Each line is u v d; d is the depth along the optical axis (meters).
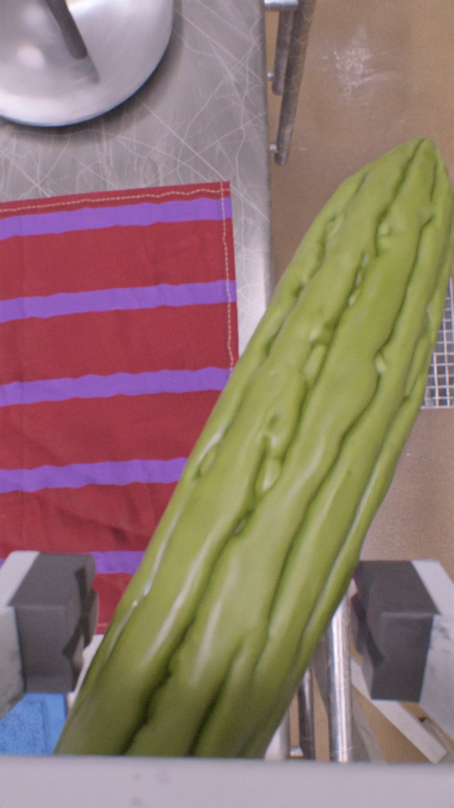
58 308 0.289
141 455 0.283
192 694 0.075
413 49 1.228
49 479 0.283
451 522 1.156
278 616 0.079
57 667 0.085
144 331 0.287
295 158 1.219
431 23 1.231
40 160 0.296
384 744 1.130
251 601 0.079
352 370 0.089
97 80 0.288
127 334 0.287
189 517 0.086
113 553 0.280
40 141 0.297
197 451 0.095
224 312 0.287
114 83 0.288
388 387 0.091
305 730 0.568
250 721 0.076
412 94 1.221
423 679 0.085
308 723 0.568
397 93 1.222
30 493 0.283
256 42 0.298
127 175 0.294
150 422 0.283
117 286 0.289
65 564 0.092
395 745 1.129
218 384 0.284
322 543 0.083
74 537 0.281
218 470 0.087
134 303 0.288
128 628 0.084
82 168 0.295
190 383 0.284
